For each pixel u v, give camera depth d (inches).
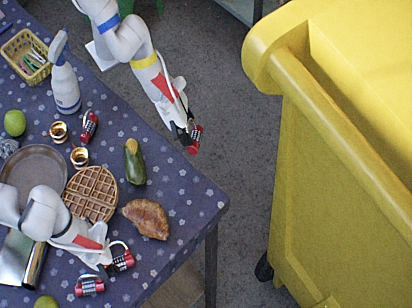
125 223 76.73
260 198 113.45
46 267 74.00
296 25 62.52
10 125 80.78
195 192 78.71
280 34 61.97
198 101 123.37
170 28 132.12
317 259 84.89
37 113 84.32
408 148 57.68
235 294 105.04
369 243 71.13
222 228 110.72
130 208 74.87
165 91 69.84
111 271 68.39
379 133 60.70
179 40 130.58
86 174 78.15
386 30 62.06
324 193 75.46
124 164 78.85
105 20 65.53
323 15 63.04
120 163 80.67
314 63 65.44
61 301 72.04
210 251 85.86
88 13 65.69
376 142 61.77
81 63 88.30
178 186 79.10
